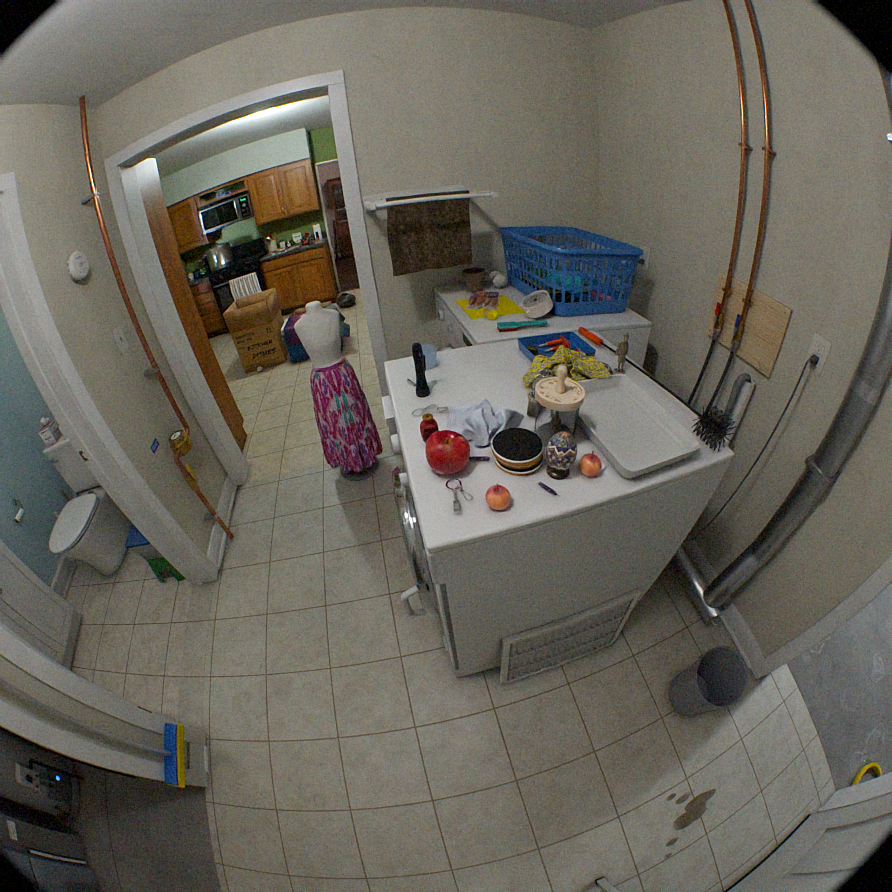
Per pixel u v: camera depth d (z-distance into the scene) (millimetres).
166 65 567
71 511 1445
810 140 328
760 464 993
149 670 1217
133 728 684
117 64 347
